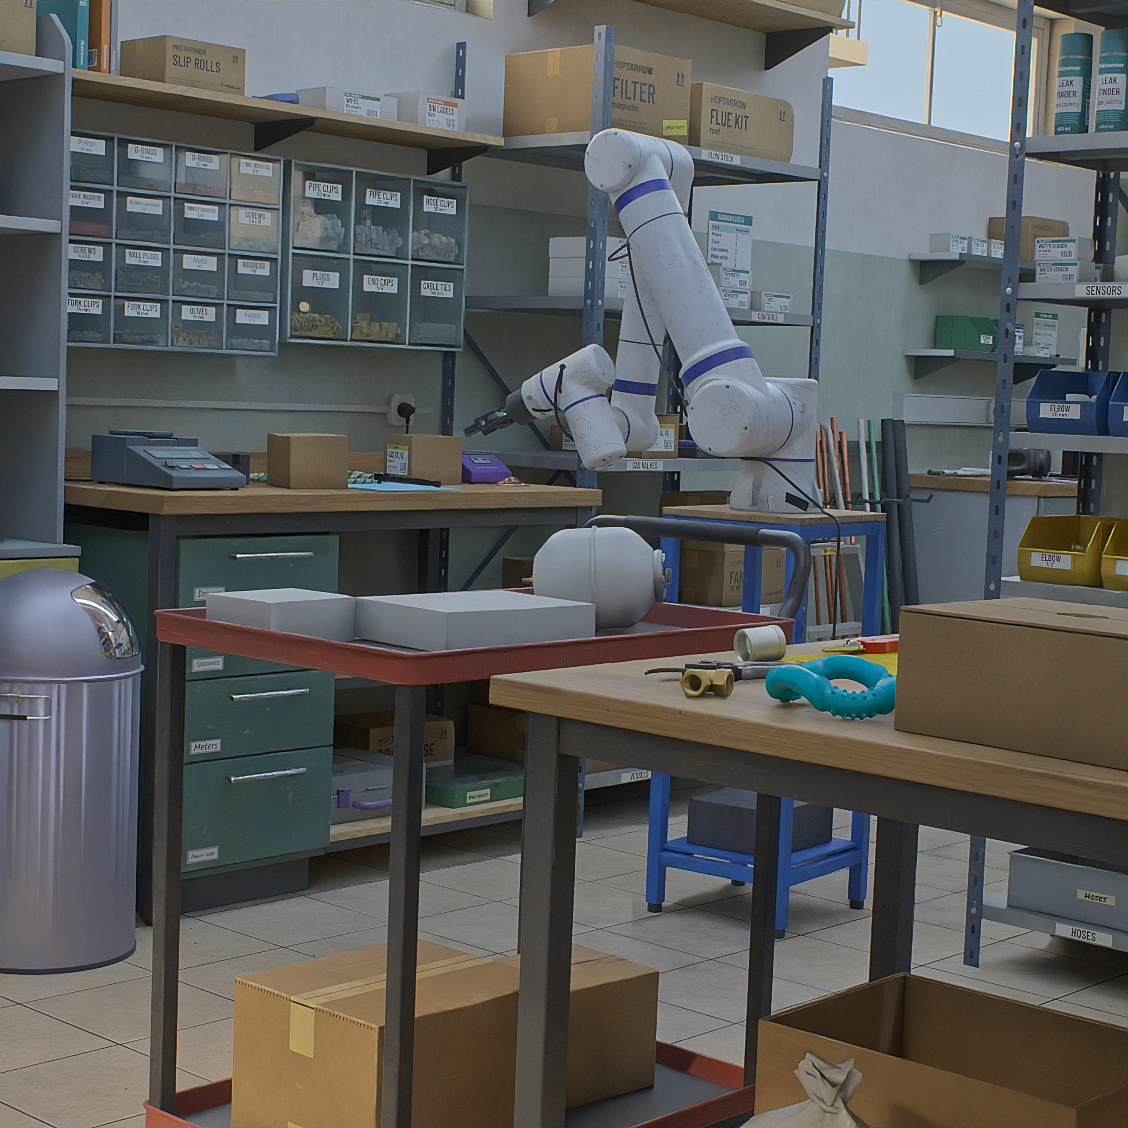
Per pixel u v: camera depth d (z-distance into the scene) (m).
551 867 2.182
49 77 4.300
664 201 4.427
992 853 5.298
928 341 7.205
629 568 2.735
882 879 2.683
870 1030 2.544
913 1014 2.585
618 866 4.989
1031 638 1.820
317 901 4.540
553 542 2.768
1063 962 4.280
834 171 6.728
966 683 1.870
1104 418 4.046
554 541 2.768
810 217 6.656
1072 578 4.072
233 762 4.376
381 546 5.438
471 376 5.622
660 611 2.901
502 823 5.427
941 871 5.071
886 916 2.681
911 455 7.189
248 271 4.834
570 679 2.182
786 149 5.783
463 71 5.433
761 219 6.475
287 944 4.185
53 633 3.874
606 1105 2.749
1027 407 4.115
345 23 5.199
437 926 4.370
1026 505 6.766
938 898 4.792
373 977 2.585
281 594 2.563
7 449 4.454
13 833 3.884
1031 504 6.753
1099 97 4.017
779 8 5.987
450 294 5.334
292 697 4.478
